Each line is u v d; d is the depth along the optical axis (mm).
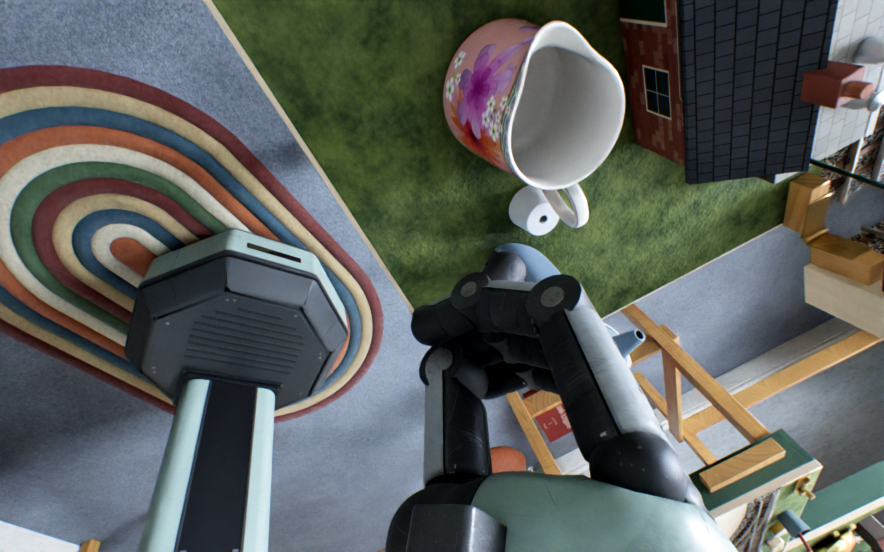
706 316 2003
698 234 426
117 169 1000
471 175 323
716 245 443
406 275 360
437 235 345
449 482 131
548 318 120
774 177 367
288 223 1188
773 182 370
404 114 284
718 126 261
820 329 2317
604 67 211
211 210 1112
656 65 275
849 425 1992
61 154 954
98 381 1328
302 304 1058
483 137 242
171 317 976
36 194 986
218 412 1025
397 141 293
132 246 1111
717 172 283
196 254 1034
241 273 1001
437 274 369
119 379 1342
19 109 890
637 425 91
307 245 1242
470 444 139
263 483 943
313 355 1155
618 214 384
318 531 2198
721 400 1200
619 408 94
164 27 879
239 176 1082
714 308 1983
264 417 1079
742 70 235
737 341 2210
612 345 109
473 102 242
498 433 2113
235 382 1116
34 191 981
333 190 302
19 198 983
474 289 147
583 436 96
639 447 86
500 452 2090
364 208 315
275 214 1164
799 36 216
